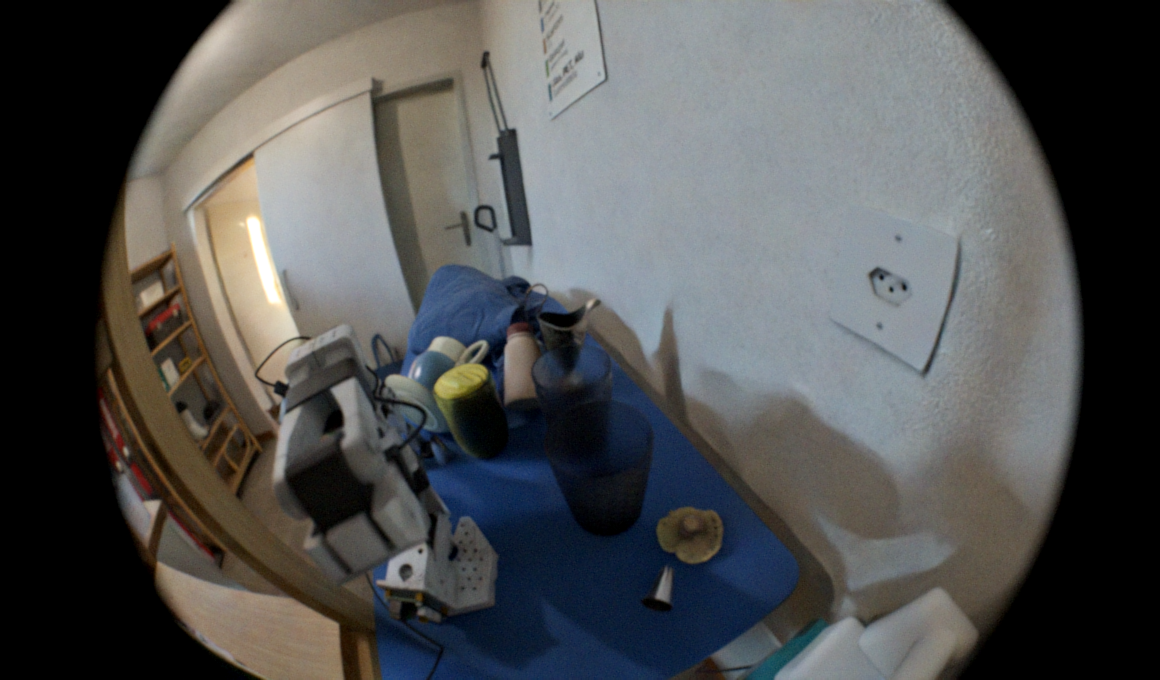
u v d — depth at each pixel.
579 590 0.201
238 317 1.432
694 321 0.366
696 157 0.267
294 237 1.175
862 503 0.171
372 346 1.663
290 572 0.113
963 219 0.064
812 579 0.225
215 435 1.031
